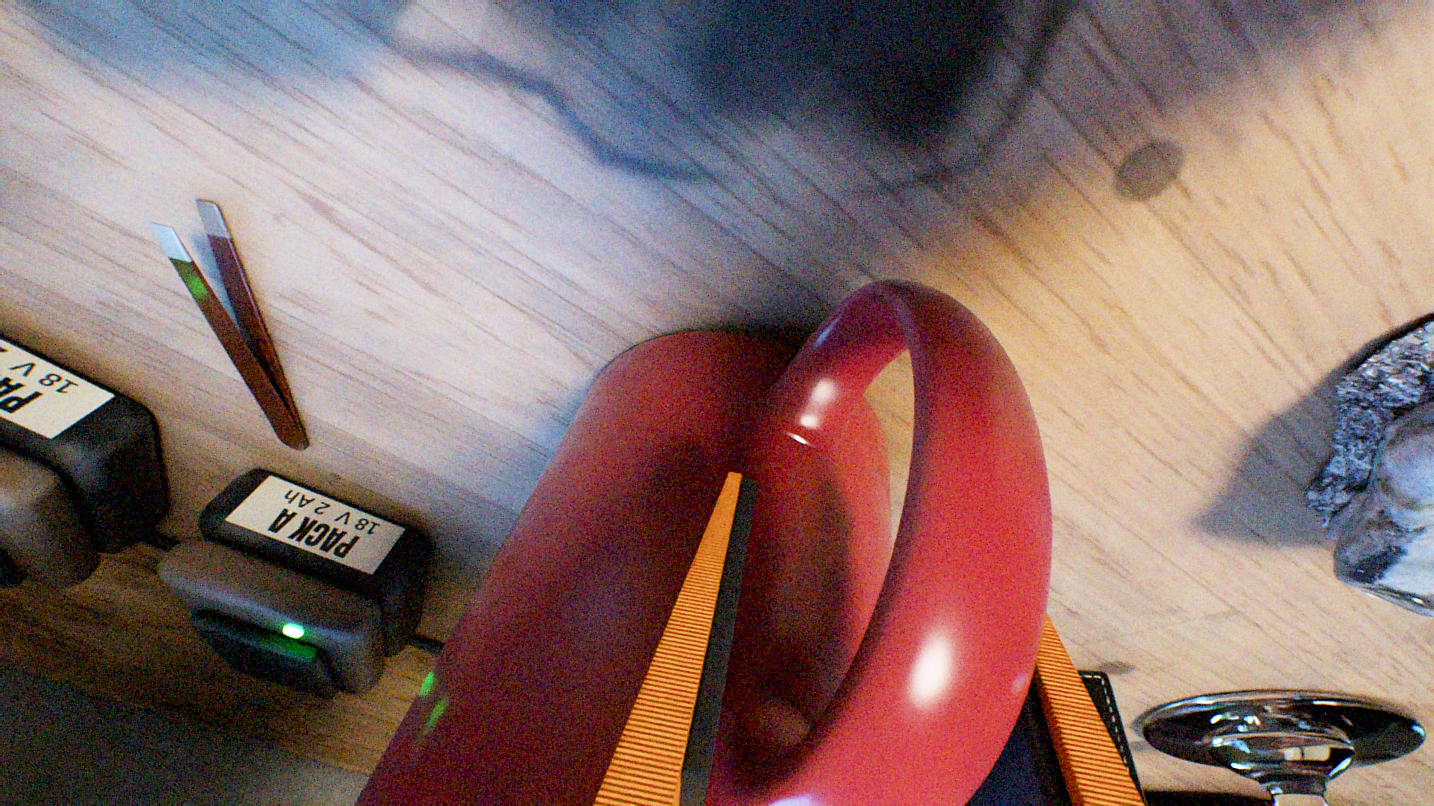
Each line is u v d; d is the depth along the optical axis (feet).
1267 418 0.330
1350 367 0.296
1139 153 0.242
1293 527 0.393
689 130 0.273
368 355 0.452
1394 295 0.264
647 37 0.247
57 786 0.758
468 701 0.207
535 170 0.304
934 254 0.296
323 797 0.903
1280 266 0.265
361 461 0.585
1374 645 0.479
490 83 0.275
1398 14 0.194
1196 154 0.238
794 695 0.211
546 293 0.368
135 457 0.597
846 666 0.236
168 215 0.380
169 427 0.612
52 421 0.520
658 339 0.369
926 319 0.180
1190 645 0.538
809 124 0.260
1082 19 0.213
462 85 0.278
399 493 0.622
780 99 0.255
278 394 0.510
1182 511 0.403
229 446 0.618
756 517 0.257
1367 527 0.311
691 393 0.313
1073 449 0.379
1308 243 0.255
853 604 0.260
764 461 0.282
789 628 0.228
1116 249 0.275
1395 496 0.286
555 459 0.331
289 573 0.590
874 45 0.231
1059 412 0.358
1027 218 0.273
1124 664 0.592
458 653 0.235
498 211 0.328
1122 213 0.262
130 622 0.838
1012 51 0.225
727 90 0.255
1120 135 0.239
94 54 0.302
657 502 0.257
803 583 0.245
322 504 0.634
